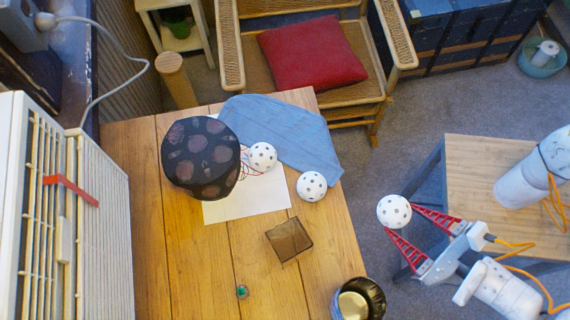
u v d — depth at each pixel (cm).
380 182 178.5
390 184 178.1
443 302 157.3
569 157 79.3
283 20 218.4
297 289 88.9
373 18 201.1
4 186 47.1
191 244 93.3
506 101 195.7
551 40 201.5
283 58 144.8
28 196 49.2
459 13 161.7
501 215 104.8
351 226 94.8
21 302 44.0
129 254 72.9
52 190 54.1
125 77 141.8
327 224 95.0
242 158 102.3
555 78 201.1
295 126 106.1
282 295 88.4
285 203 97.2
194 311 87.2
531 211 105.2
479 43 182.5
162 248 93.0
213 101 194.4
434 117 192.2
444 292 158.8
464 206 105.9
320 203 97.2
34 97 80.1
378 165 181.9
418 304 157.1
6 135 49.9
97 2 127.3
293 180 99.8
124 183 78.0
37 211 50.0
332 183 98.6
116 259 67.0
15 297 43.2
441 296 158.2
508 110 193.5
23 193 48.3
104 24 130.1
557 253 100.6
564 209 105.3
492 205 105.9
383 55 197.4
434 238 167.9
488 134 188.2
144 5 162.1
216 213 96.3
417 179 140.2
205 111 108.4
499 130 189.0
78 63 93.0
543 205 105.8
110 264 64.2
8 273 43.0
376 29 199.9
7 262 43.4
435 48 179.8
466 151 112.6
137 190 99.0
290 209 96.7
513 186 98.4
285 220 95.5
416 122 191.2
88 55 94.4
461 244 78.6
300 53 144.9
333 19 155.4
